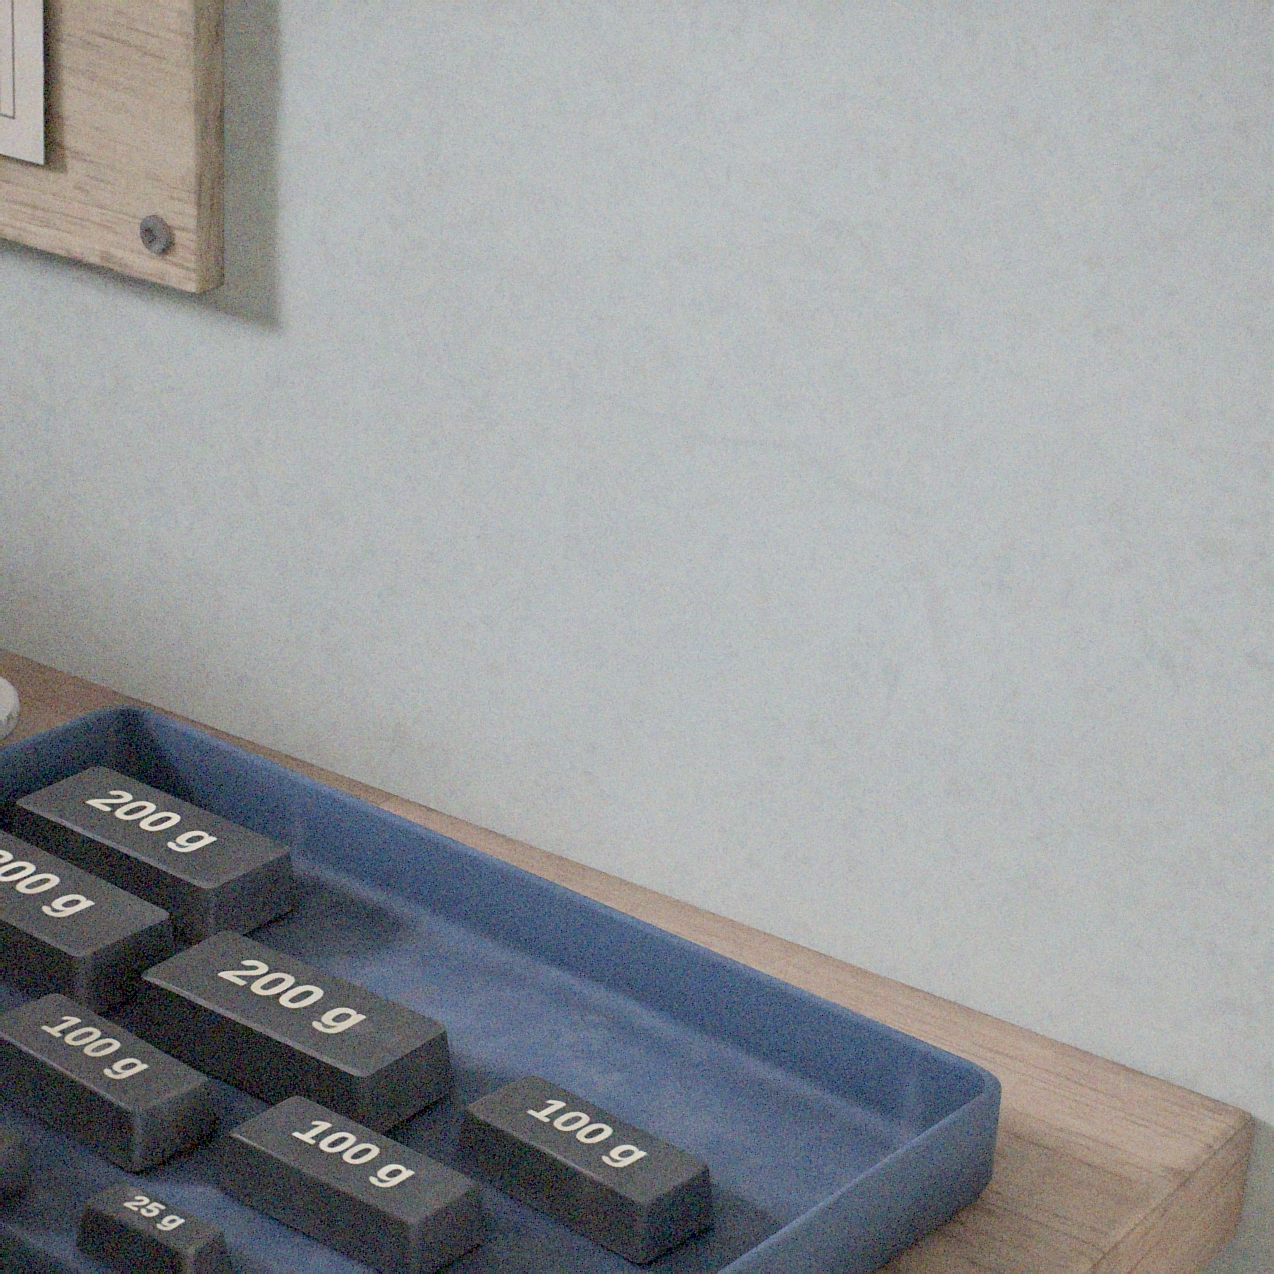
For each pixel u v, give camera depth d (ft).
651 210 2.109
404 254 2.236
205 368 2.373
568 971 2.130
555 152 2.138
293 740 2.438
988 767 2.094
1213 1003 2.052
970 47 1.943
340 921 2.198
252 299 2.326
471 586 2.293
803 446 2.098
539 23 2.114
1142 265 1.924
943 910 2.148
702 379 2.127
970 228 1.981
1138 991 2.081
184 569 2.447
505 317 2.203
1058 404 1.984
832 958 2.204
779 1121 2.002
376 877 2.220
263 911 2.178
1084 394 1.972
